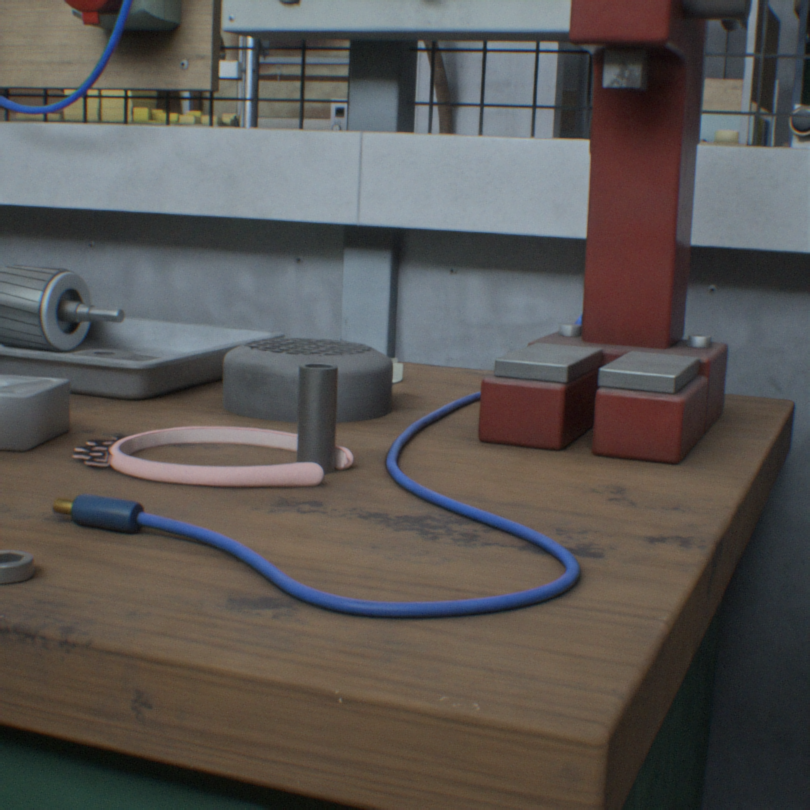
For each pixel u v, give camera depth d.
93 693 0.468
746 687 1.192
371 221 1.181
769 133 5.503
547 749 0.409
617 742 0.419
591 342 0.932
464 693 0.428
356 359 0.892
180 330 1.141
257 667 0.444
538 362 0.821
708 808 1.221
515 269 1.210
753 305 1.140
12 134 1.302
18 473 0.696
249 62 4.806
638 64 0.826
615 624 0.502
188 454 0.762
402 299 1.253
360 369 0.885
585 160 1.106
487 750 0.416
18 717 0.482
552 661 0.460
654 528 0.646
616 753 0.420
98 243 1.363
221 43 7.104
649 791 0.788
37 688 0.476
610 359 0.904
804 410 1.138
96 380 0.925
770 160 1.053
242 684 0.445
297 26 1.146
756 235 1.066
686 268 0.953
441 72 9.014
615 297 0.919
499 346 1.226
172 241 1.331
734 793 1.210
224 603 0.505
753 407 1.021
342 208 1.189
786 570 1.164
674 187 0.888
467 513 0.647
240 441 0.797
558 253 1.194
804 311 1.126
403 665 0.450
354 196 1.183
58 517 0.614
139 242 1.345
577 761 0.406
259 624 0.484
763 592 1.174
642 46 0.810
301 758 0.441
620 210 0.904
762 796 1.201
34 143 1.294
